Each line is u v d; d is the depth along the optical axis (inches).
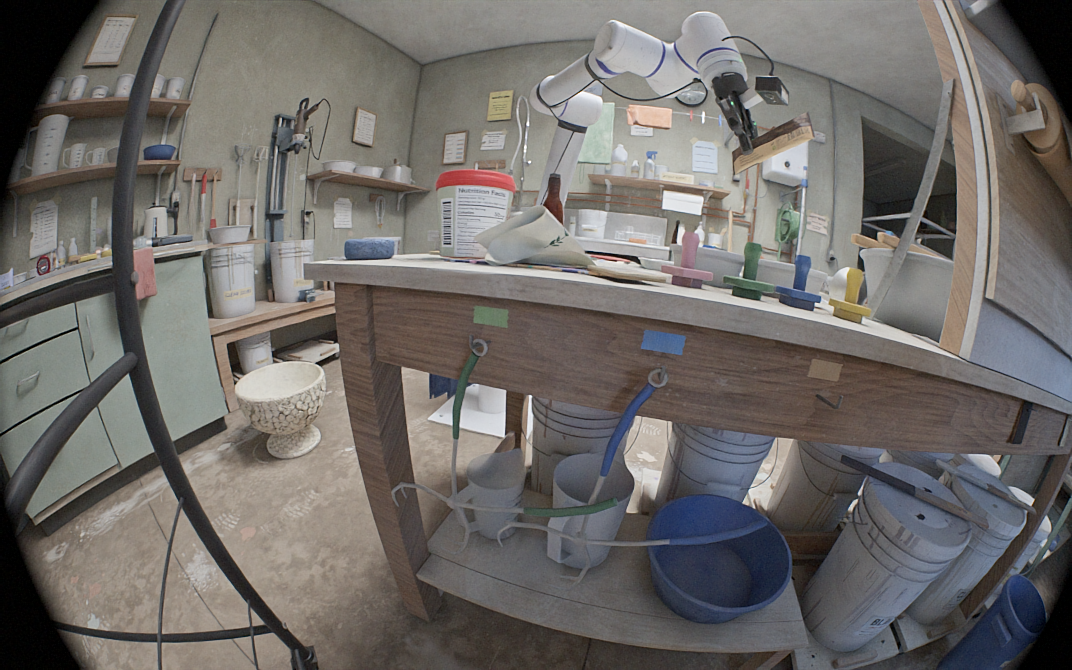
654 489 39.24
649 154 79.99
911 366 7.21
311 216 74.66
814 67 58.01
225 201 47.76
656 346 11.44
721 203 85.00
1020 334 4.14
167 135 26.86
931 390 8.09
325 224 80.37
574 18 68.25
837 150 67.34
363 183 86.02
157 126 23.42
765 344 10.28
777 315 8.56
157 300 25.24
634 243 75.02
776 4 39.78
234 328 46.33
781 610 16.58
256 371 41.49
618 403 12.42
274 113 51.49
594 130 71.64
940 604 9.67
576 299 10.22
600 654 21.13
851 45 39.30
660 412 12.05
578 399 12.84
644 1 55.49
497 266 13.50
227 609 15.17
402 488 17.19
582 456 25.24
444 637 21.44
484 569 21.72
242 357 53.23
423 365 14.55
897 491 15.29
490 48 87.44
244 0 24.65
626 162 82.74
